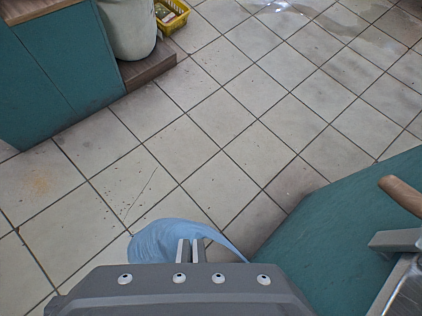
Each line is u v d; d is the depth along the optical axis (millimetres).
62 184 1127
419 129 1481
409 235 364
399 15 1883
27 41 836
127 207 1115
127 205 1118
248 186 1221
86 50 997
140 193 1146
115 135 1254
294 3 1838
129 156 1216
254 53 1603
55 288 974
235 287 108
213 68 1514
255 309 100
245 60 1571
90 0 877
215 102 1412
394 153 1397
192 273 116
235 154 1287
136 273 116
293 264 667
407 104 1551
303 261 634
